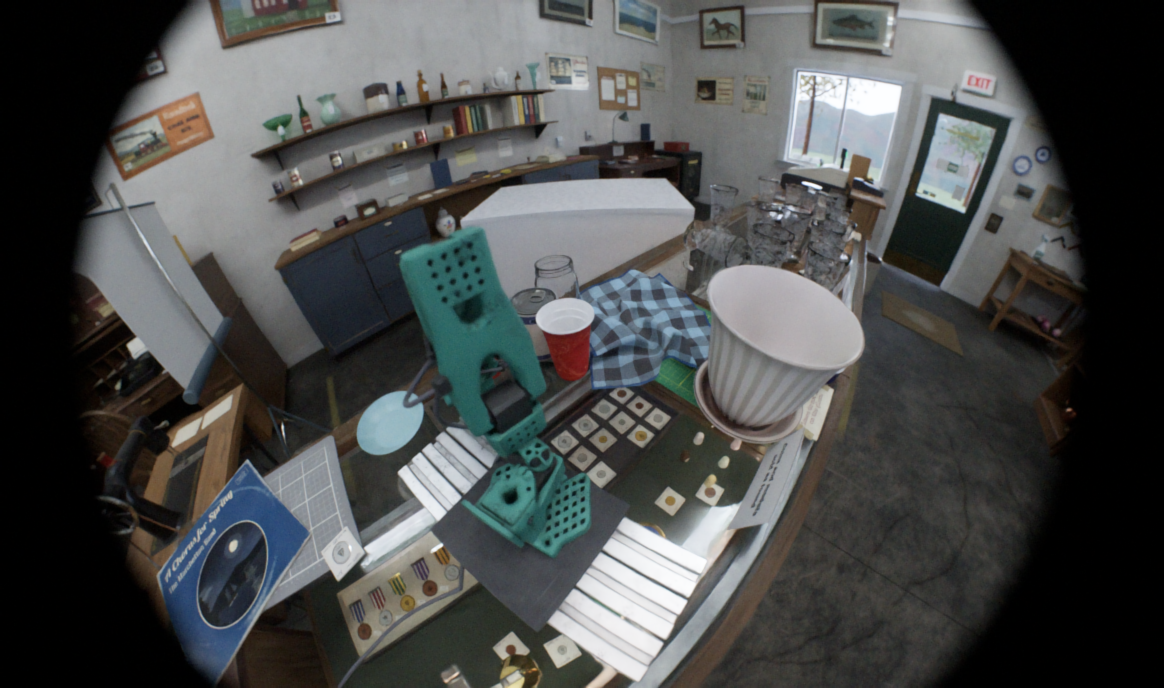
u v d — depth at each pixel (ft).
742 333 1.313
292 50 3.361
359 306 6.158
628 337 1.564
